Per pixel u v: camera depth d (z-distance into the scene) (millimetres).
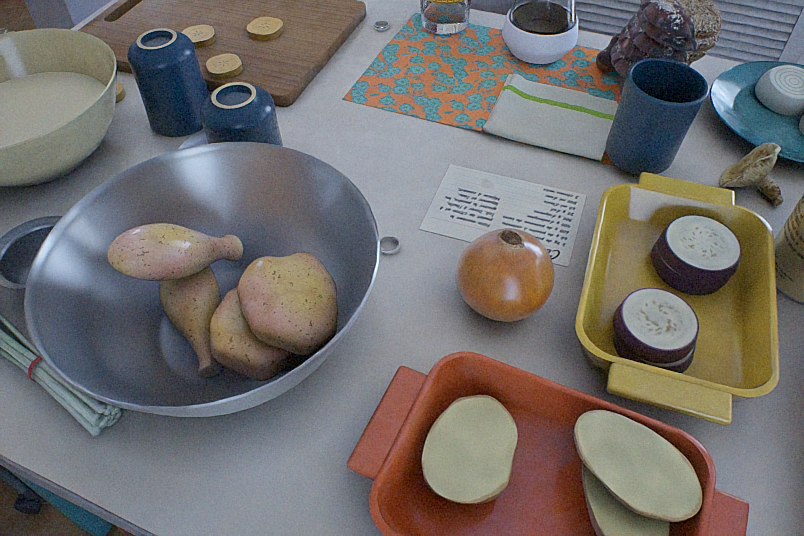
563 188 670
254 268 502
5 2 2624
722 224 573
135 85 813
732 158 696
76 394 493
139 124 759
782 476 464
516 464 468
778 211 642
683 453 443
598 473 415
